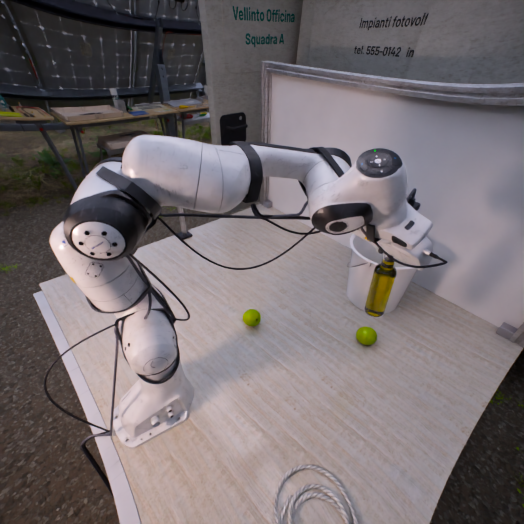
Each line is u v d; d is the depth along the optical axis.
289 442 0.850
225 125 1.932
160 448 0.831
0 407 1.670
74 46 3.586
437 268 1.291
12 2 3.200
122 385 0.968
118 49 3.810
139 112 3.440
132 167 0.448
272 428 0.878
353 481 0.787
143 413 0.822
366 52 1.673
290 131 1.595
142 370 0.642
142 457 0.815
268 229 1.732
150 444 0.838
